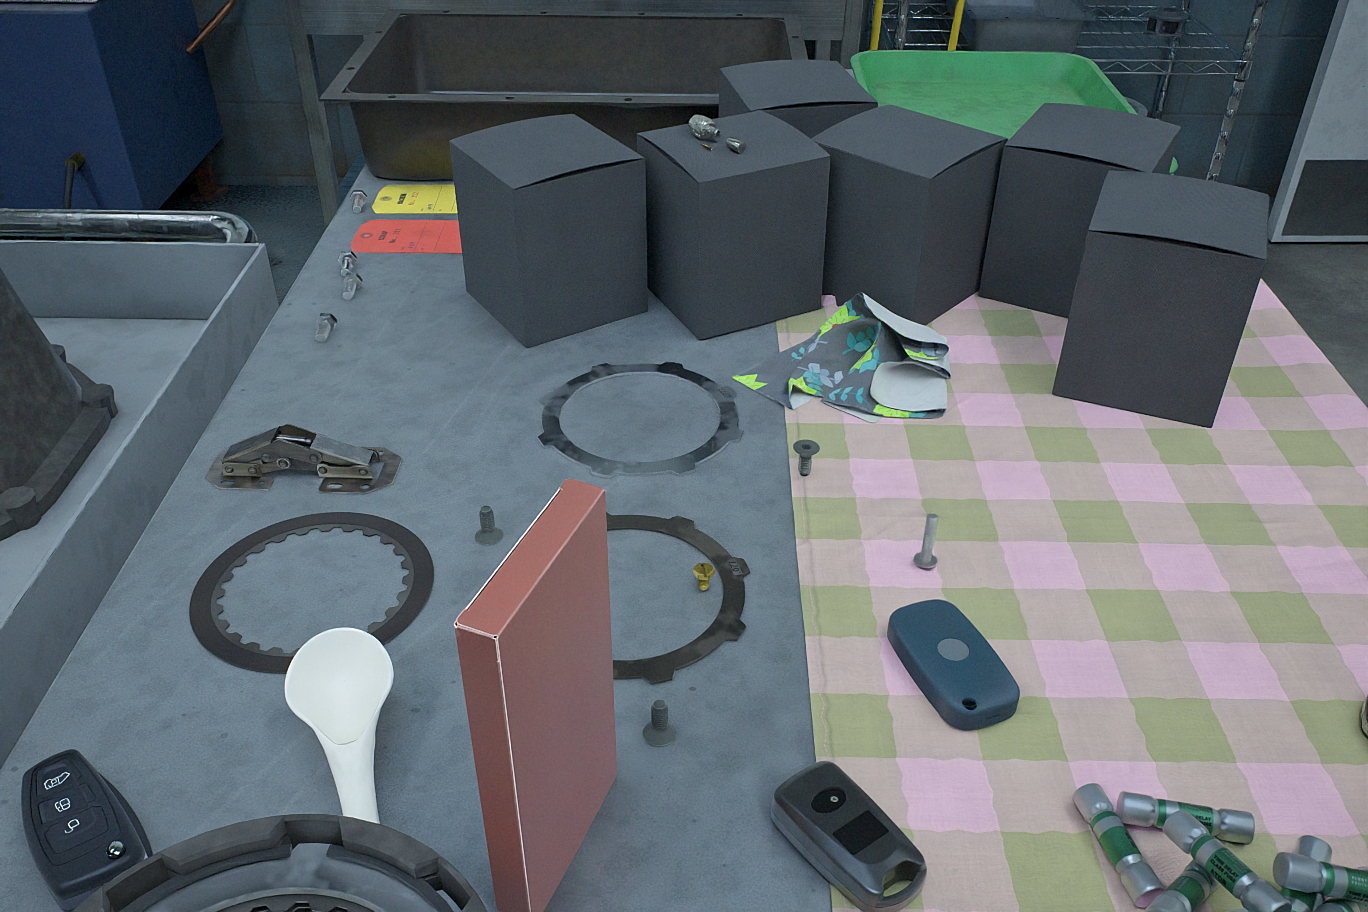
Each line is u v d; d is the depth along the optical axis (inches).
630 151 31.87
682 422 29.68
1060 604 24.33
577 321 33.03
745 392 30.83
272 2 117.81
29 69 99.90
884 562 25.37
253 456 27.39
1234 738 21.47
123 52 103.37
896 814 20.10
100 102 101.49
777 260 32.61
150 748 21.18
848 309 33.09
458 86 48.79
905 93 49.28
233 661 22.84
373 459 28.04
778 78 36.46
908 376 30.97
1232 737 21.49
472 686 15.35
